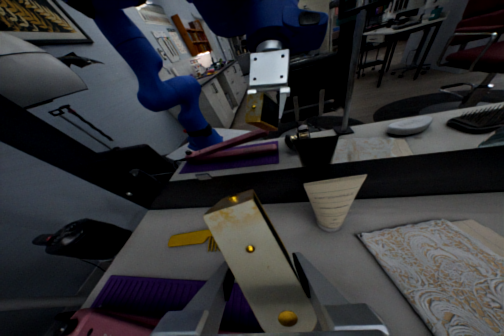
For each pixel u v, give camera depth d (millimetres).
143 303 252
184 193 334
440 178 235
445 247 206
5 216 702
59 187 410
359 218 273
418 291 183
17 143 233
